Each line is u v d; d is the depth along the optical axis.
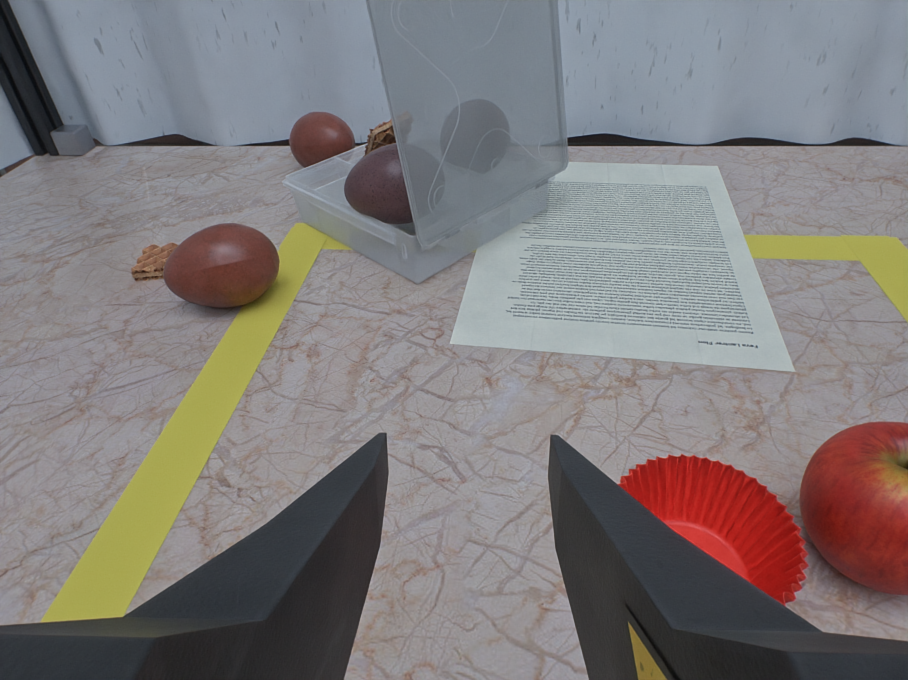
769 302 0.417
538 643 0.247
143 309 0.446
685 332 0.395
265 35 0.634
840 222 0.496
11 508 0.312
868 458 0.241
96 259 0.506
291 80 0.667
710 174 0.576
